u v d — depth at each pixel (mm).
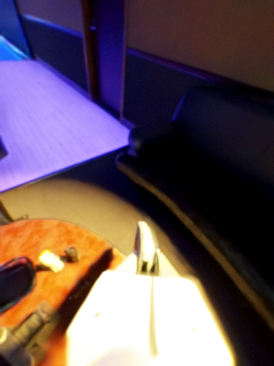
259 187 944
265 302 638
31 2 2987
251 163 933
